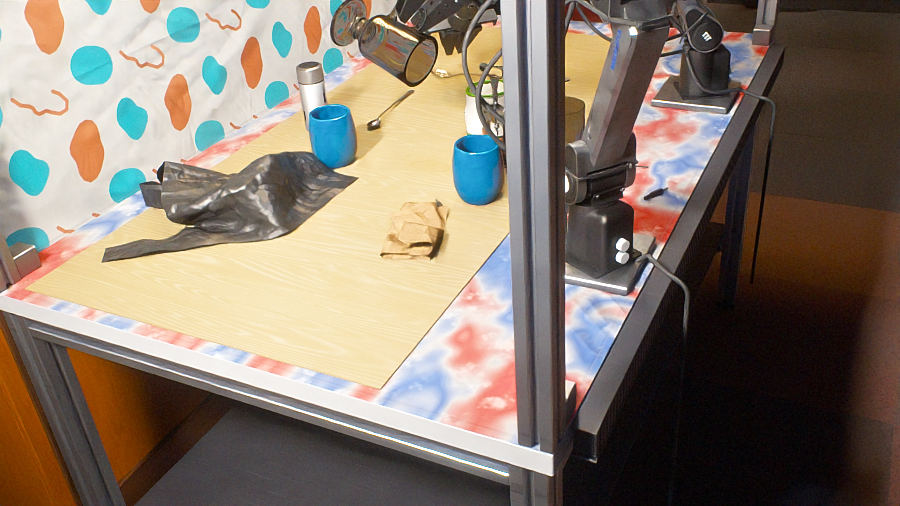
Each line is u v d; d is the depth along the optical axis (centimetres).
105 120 141.2
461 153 132.5
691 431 194.2
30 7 125.5
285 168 138.4
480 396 98.8
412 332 109.7
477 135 137.1
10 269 125.7
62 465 161.6
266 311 115.9
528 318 82.8
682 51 162.0
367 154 156.3
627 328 108.3
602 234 113.3
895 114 329.8
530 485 97.3
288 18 179.0
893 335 218.1
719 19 442.0
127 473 178.4
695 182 139.2
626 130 106.8
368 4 205.0
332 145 148.6
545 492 95.1
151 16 146.0
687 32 157.5
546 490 94.9
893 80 358.1
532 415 89.6
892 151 303.9
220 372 109.8
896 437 188.6
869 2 433.1
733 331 223.8
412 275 121.0
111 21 138.8
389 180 146.8
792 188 286.2
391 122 168.2
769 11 190.8
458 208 136.7
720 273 227.0
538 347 83.5
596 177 111.6
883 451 185.4
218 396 199.2
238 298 119.1
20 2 123.9
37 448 156.9
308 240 131.3
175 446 188.8
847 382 204.5
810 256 251.1
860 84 357.0
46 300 122.5
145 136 149.6
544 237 76.7
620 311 110.9
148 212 142.8
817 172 294.5
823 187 285.4
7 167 126.7
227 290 121.0
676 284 121.4
